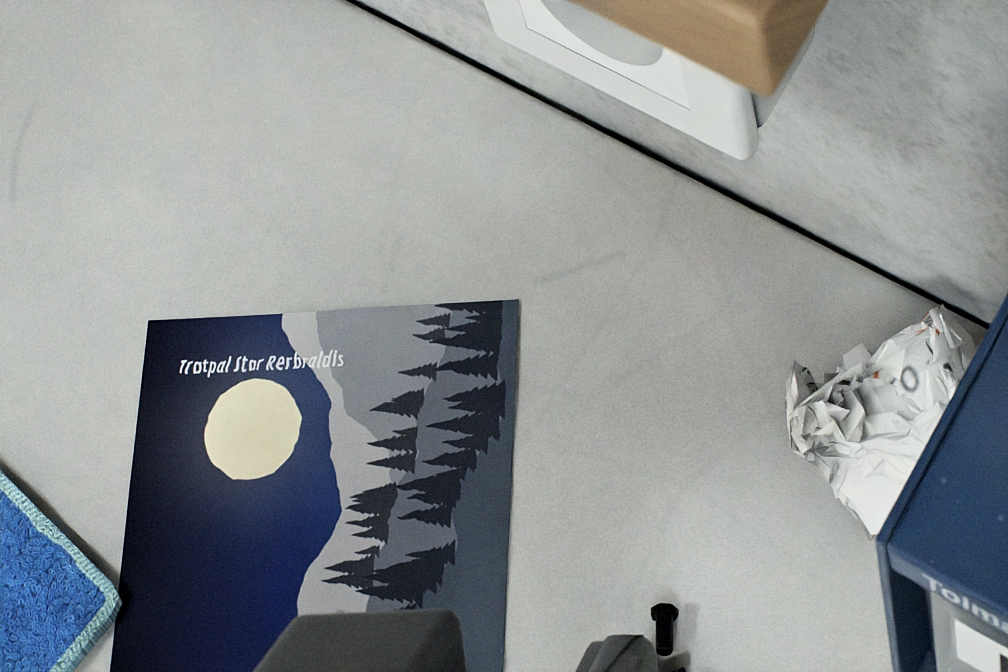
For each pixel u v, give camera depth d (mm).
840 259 758
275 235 798
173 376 784
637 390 753
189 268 799
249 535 757
